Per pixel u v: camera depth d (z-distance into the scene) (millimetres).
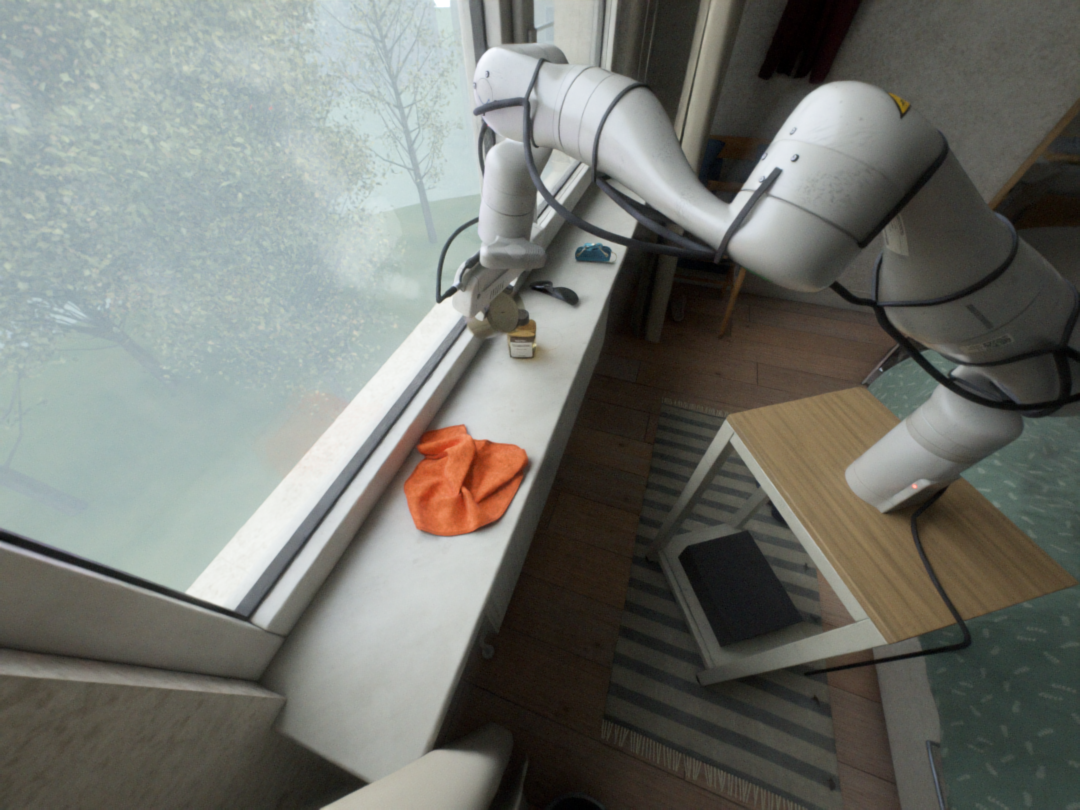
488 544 556
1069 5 1321
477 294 532
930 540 577
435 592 515
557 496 1533
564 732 1068
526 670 1162
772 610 1024
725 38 1159
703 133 1341
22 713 223
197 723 337
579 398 1511
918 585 537
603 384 1927
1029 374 354
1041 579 539
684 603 1144
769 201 242
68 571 262
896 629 503
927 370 339
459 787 281
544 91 342
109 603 289
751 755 1025
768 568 1094
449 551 551
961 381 466
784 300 2354
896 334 334
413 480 619
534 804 980
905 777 957
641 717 1081
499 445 665
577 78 326
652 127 300
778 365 1988
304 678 456
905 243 287
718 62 1200
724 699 1103
